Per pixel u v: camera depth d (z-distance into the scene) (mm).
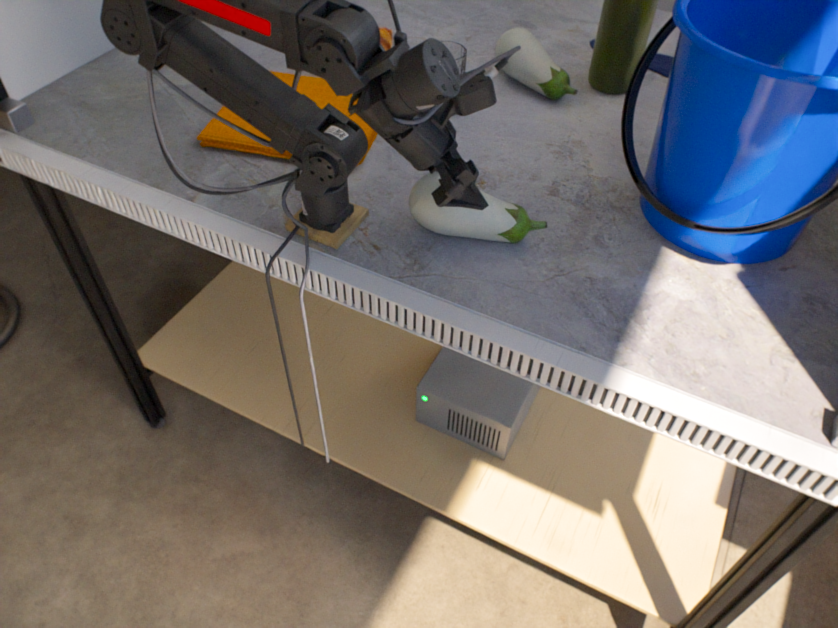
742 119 709
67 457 1628
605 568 1231
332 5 686
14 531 1497
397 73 669
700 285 820
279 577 1439
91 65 1174
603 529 1283
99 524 1513
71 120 1051
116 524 1513
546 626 1380
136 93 1110
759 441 672
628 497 1330
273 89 766
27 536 1490
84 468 1608
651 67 1196
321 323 1632
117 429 1685
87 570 1441
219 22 698
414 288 811
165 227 939
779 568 851
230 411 1729
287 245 862
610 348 749
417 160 759
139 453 1639
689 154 782
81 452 1638
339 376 1523
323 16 693
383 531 1515
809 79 638
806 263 851
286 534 1506
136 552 1470
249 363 1544
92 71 1159
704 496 1333
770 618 1396
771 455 674
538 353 746
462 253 853
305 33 674
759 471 694
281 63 1188
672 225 857
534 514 1302
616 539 1269
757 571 878
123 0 702
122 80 1139
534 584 1439
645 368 730
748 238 813
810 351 751
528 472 1364
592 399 745
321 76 695
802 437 675
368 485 1592
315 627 1371
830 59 831
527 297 801
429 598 1415
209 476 1601
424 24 1306
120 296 2002
